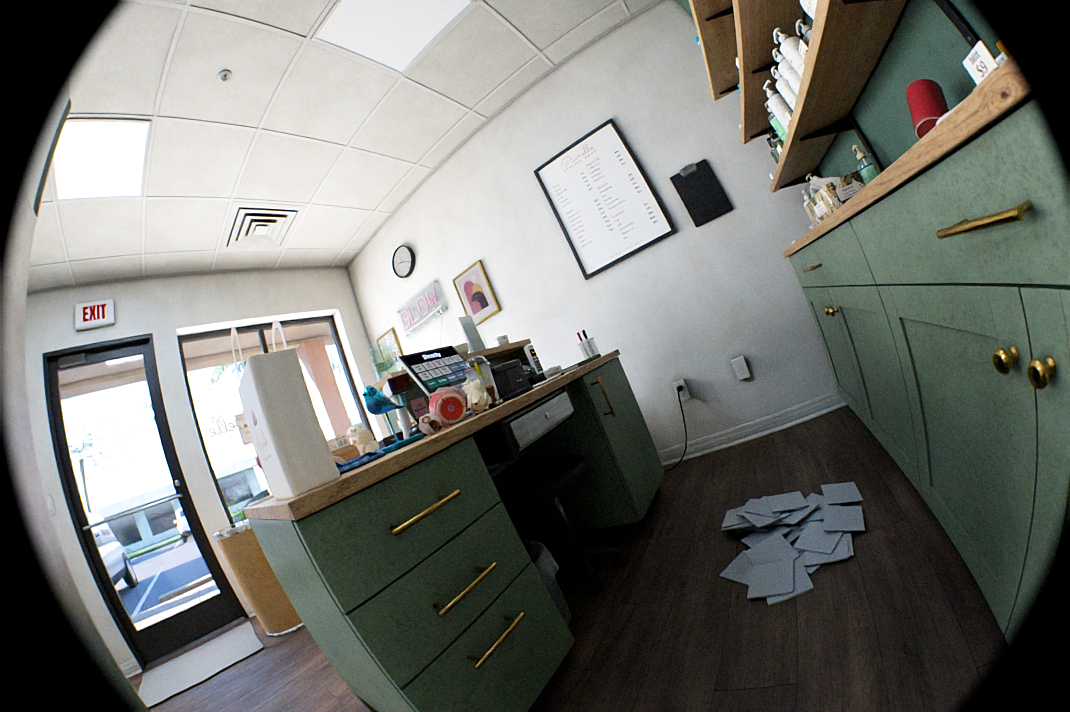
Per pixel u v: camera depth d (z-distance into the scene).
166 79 0.707
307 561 0.441
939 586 0.364
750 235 1.606
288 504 0.417
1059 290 0.098
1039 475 0.139
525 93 2.073
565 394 1.198
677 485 1.659
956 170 0.201
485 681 0.527
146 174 1.019
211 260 2.005
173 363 1.704
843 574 0.605
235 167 1.454
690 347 1.861
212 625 1.275
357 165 2.074
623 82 1.756
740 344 1.723
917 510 0.599
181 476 1.531
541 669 0.639
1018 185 0.116
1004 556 0.188
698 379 1.863
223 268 2.183
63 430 0.880
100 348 1.241
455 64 1.621
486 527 0.720
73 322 1.047
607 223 1.967
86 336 1.132
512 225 2.289
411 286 2.858
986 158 0.145
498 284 2.415
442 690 0.456
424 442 0.670
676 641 0.707
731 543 1.010
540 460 1.491
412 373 1.077
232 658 0.968
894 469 0.813
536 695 0.589
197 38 0.661
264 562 1.337
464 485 0.722
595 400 1.348
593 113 1.886
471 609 0.595
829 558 0.672
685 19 1.476
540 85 2.011
